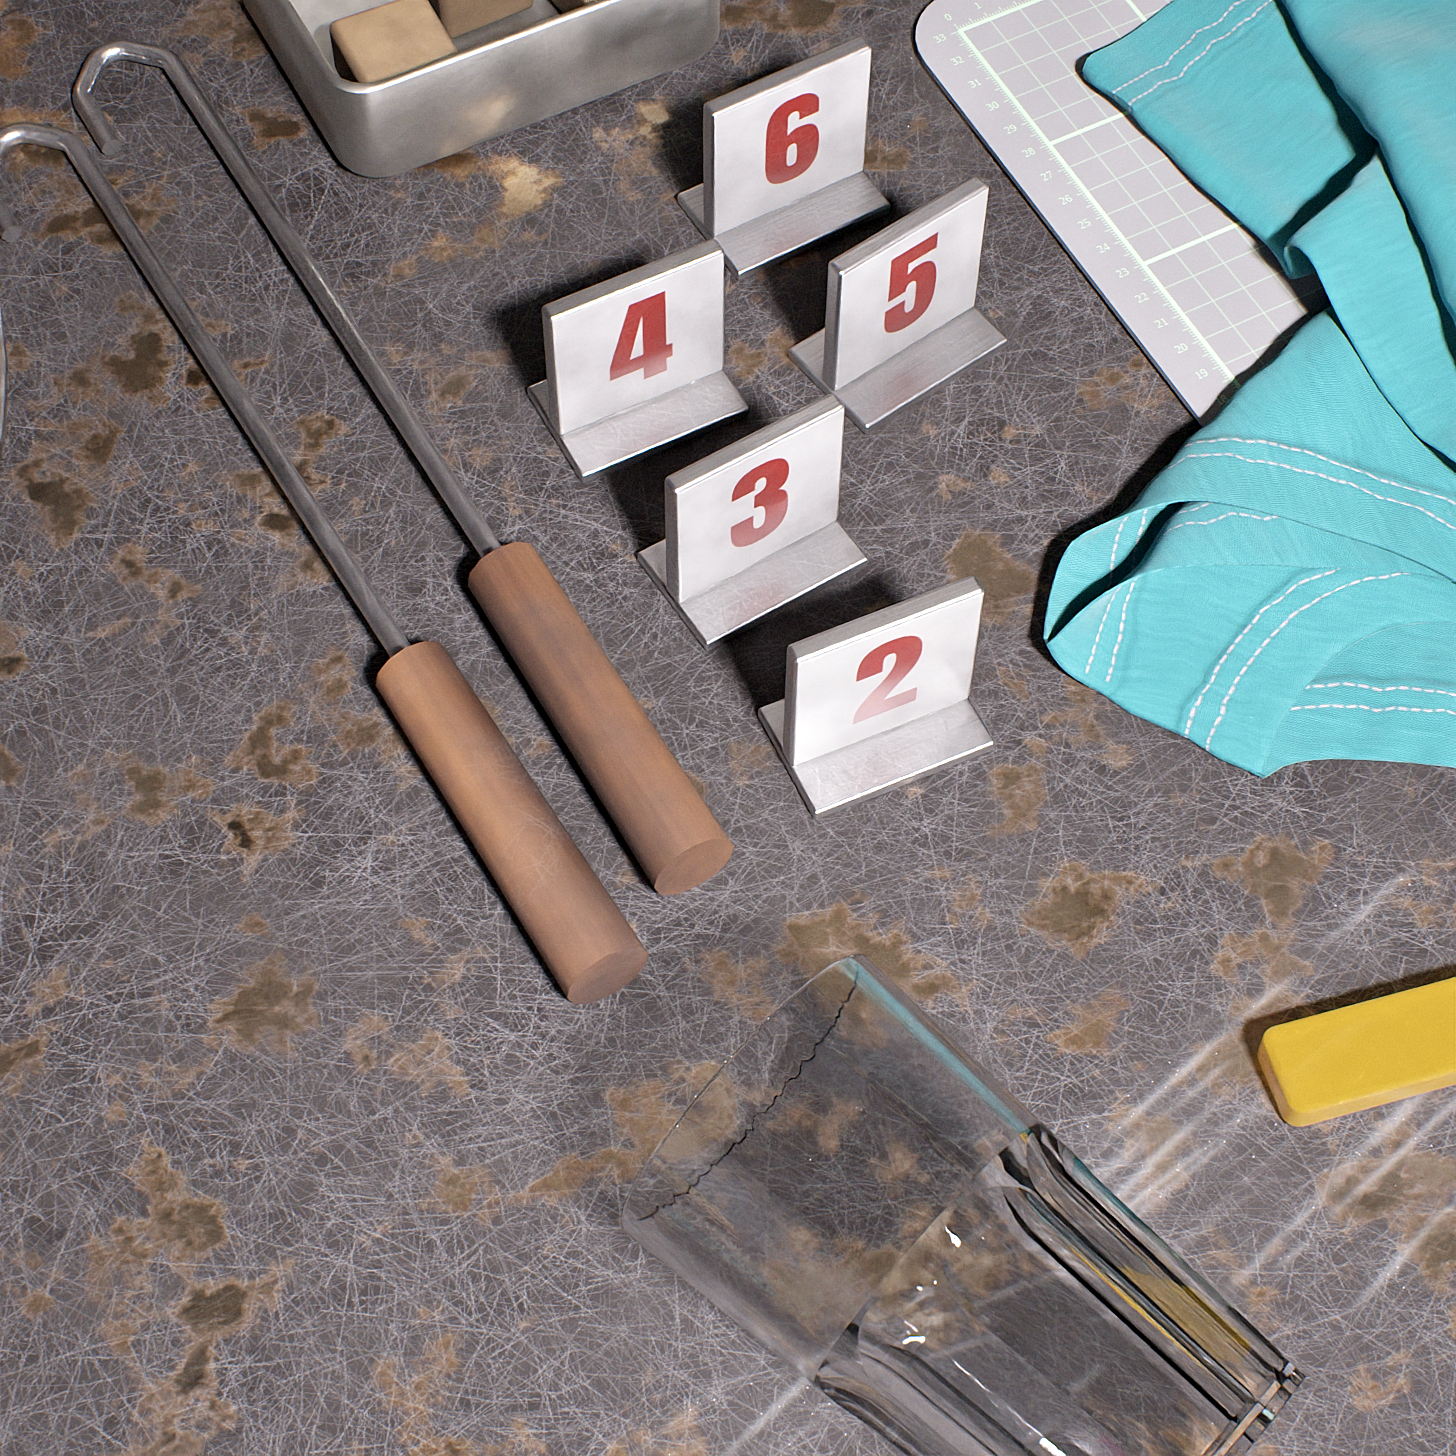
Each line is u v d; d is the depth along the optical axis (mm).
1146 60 848
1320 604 754
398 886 716
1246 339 800
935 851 721
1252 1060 693
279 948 707
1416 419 778
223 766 733
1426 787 732
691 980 703
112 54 850
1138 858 721
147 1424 646
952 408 792
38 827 723
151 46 849
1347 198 796
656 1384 651
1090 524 772
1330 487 766
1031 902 714
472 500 775
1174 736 739
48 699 743
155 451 783
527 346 802
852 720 721
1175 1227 671
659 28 832
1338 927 711
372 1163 678
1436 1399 651
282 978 703
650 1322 659
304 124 843
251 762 733
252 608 757
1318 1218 672
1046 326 806
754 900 714
